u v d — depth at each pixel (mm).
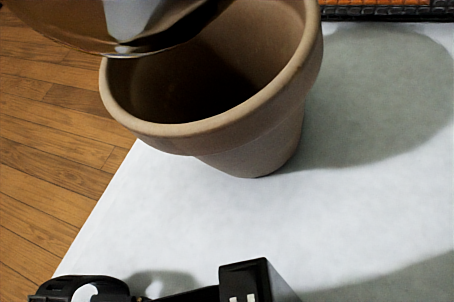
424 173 222
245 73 258
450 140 227
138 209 268
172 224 253
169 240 247
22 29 1786
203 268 230
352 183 230
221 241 235
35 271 1055
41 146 1313
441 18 263
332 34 294
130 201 274
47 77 1513
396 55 267
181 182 268
